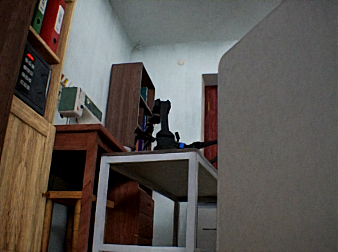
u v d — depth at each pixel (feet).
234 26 12.318
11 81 3.379
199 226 9.743
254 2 11.075
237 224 3.540
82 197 5.401
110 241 7.745
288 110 3.132
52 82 5.926
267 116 3.406
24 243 4.695
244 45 4.021
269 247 3.025
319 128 2.740
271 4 11.108
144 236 8.218
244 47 4.014
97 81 10.389
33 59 5.090
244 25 12.227
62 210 8.124
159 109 7.162
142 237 8.054
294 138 2.996
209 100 13.436
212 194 8.457
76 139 5.785
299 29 3.155
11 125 4.540
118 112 10.837
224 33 12.743
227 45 13.089
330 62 2.735
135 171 6.661
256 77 3.692
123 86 11.113
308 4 3.082
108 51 11.281
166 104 7.035
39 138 5.217
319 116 2.761
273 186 3.140
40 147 5.238
